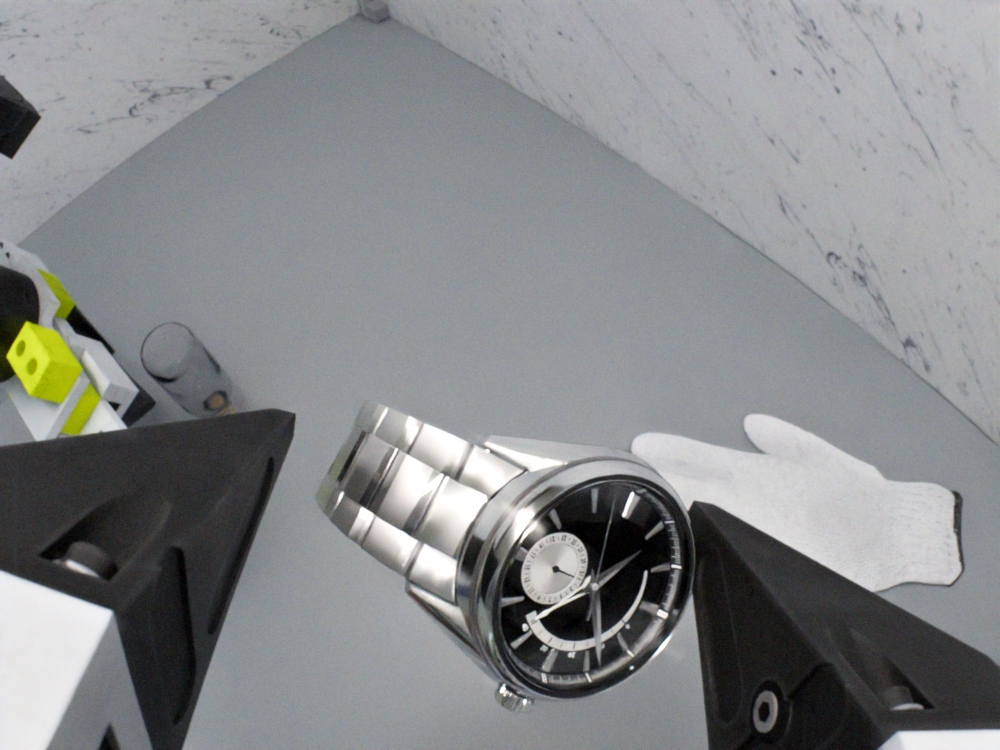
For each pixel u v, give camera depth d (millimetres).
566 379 489
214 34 621
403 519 97
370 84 661
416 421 102
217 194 603
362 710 390
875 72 344
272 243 568
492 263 542
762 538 106
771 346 491
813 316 501
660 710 380
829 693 67
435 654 405
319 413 489
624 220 555
